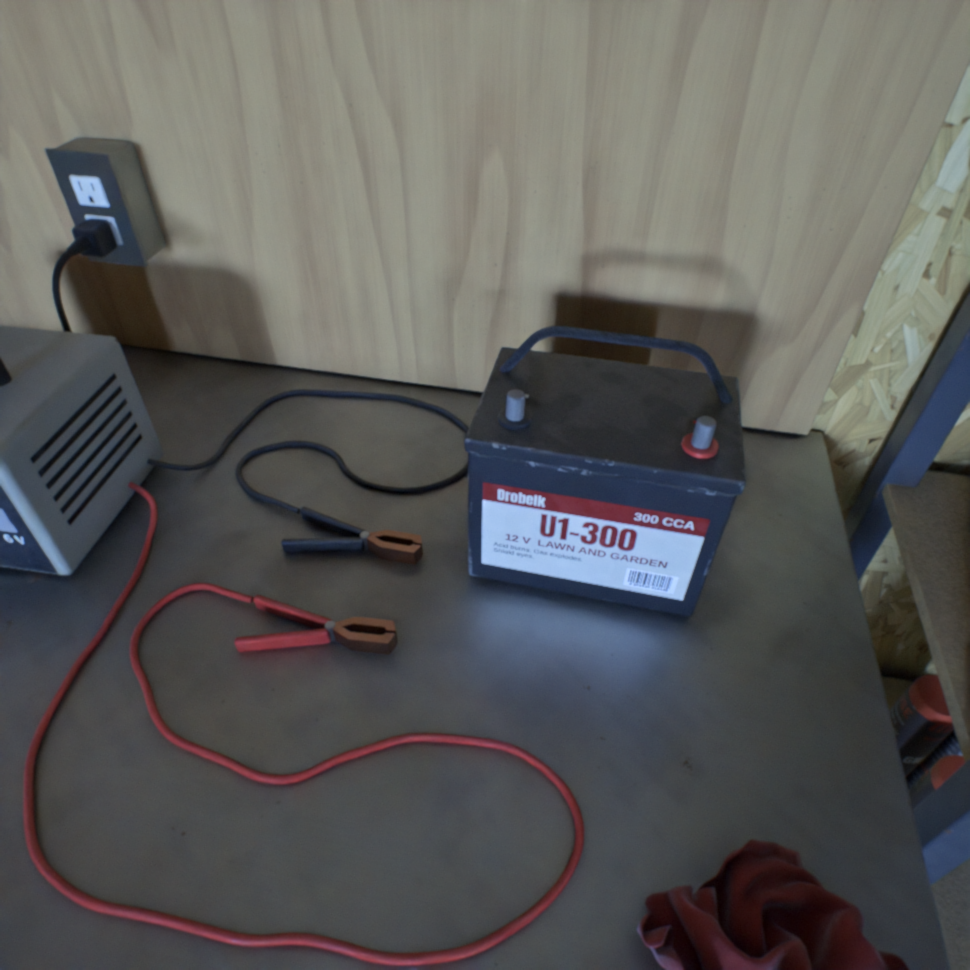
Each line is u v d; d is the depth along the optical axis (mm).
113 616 569
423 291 731
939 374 644
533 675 536
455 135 617
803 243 615
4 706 514
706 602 588
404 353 790
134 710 512
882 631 963
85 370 580
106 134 688
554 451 489
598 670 539
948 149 562
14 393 549
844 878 431
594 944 405
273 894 423
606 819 457
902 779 477
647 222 632
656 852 442
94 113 676
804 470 713
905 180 565
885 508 752
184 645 554
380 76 597
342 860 437
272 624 569
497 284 707
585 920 414
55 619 571
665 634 564
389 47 580
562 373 561
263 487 690
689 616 577
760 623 573
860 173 569
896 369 699
